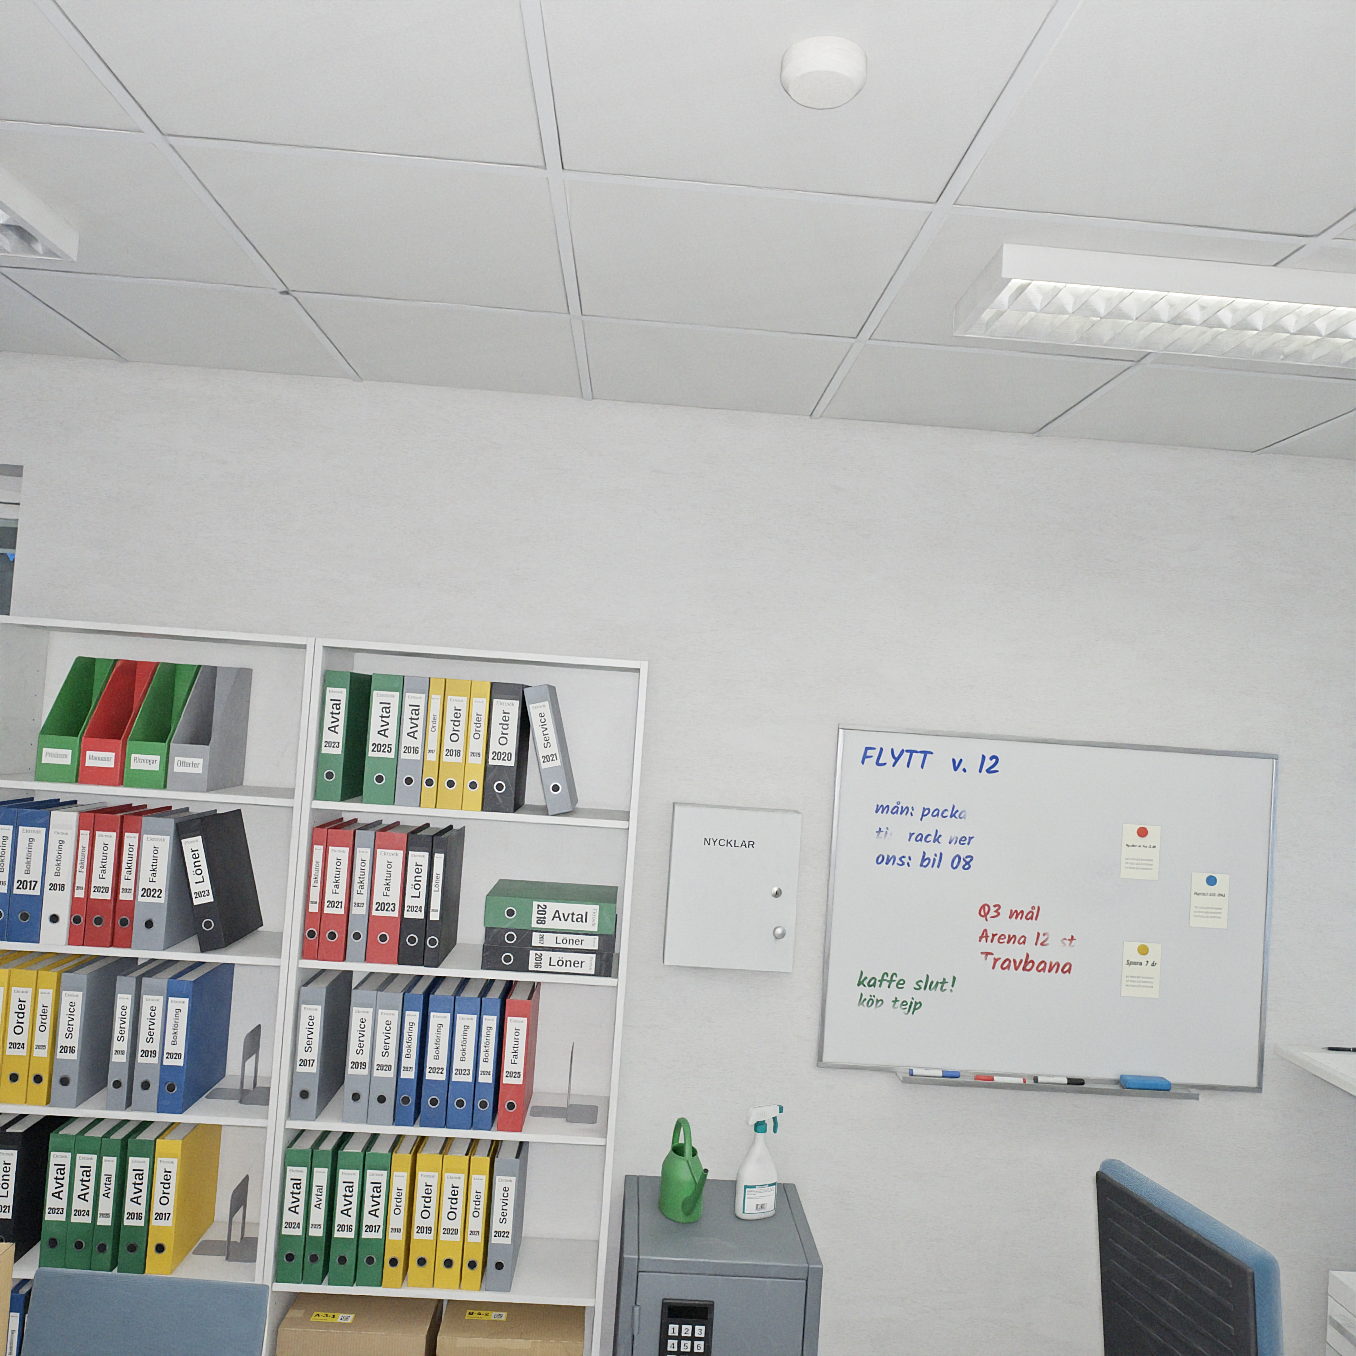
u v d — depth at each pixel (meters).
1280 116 1.439
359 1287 2.574
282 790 2.807
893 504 2.999
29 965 2.650
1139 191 1.658
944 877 2.959
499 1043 2.656
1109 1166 2.187
